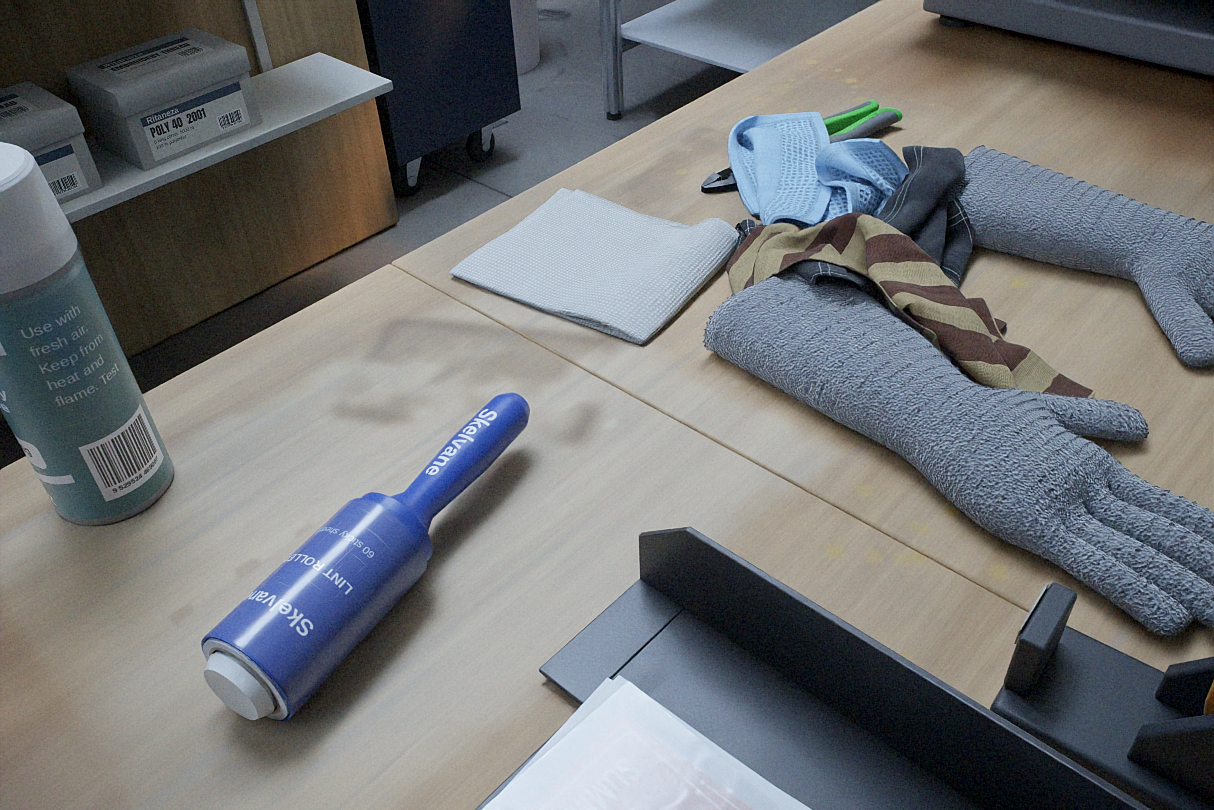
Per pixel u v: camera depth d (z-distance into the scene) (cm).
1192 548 51.4
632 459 60.9
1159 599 49.3
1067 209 73.0
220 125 178.0
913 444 57.7
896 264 69.8
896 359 60.7
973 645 49.9
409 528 51.2
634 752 44.2
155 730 48.2
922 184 75.4
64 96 177.6
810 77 101.8
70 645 52.2
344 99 190.4
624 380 66.6
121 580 55.3
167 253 204.1
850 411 60.3
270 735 47.7
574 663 49.1
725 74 305.6
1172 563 50.6
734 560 46.2
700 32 269.4
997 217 74.3
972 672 48.8
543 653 50.6
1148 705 45.5
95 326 53.0
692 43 263.9
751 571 45.6
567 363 68.2
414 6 225.8
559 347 69.6
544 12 351.3
